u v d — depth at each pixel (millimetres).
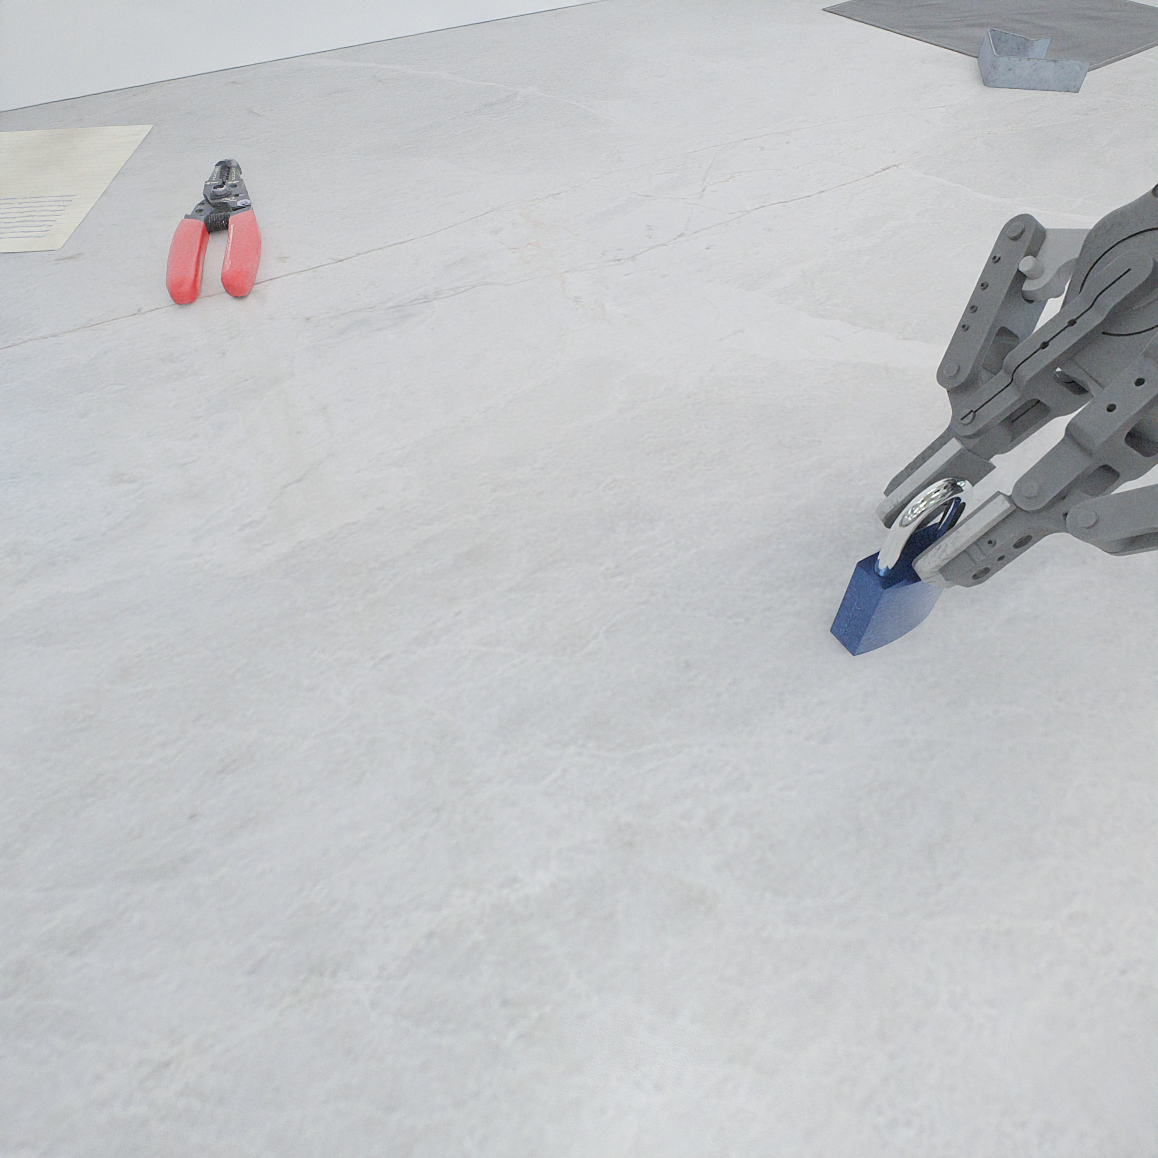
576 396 403
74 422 399
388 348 434
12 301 475
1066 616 308
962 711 282
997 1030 218
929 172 558
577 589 322
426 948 235
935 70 686
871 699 286
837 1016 221
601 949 234
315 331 446
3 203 559
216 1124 208
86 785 271
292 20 724
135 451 383
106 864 253
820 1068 213
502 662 300
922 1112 206
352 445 382
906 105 637
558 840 255
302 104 667
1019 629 304
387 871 250
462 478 366
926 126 610
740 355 422
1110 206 521
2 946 238
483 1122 207
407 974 230
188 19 689
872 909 239
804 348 425
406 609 317
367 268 489
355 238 514
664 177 562
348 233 519
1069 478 226
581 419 391
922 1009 222
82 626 315
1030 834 253
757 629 307
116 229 531
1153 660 294
